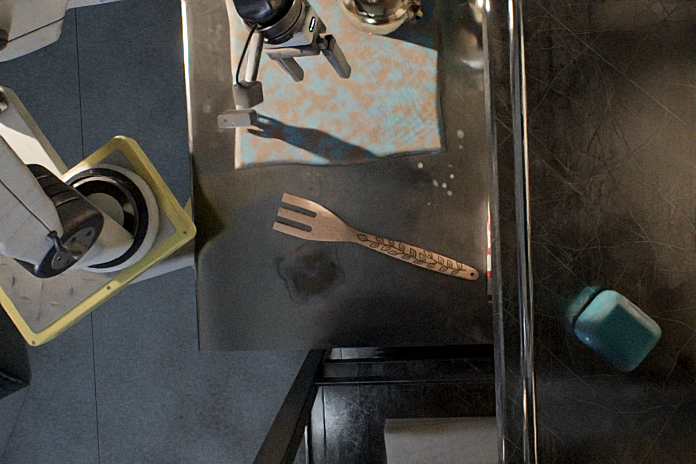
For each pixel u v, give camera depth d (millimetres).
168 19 1731
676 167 325
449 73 784
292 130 797
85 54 1748
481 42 758
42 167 571
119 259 689
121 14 1739
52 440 1788
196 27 801
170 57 1734
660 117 325
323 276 801
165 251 712
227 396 1754
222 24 799
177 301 1754
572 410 332
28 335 724
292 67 697
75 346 1775
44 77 1757
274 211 802
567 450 333
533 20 327
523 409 298
